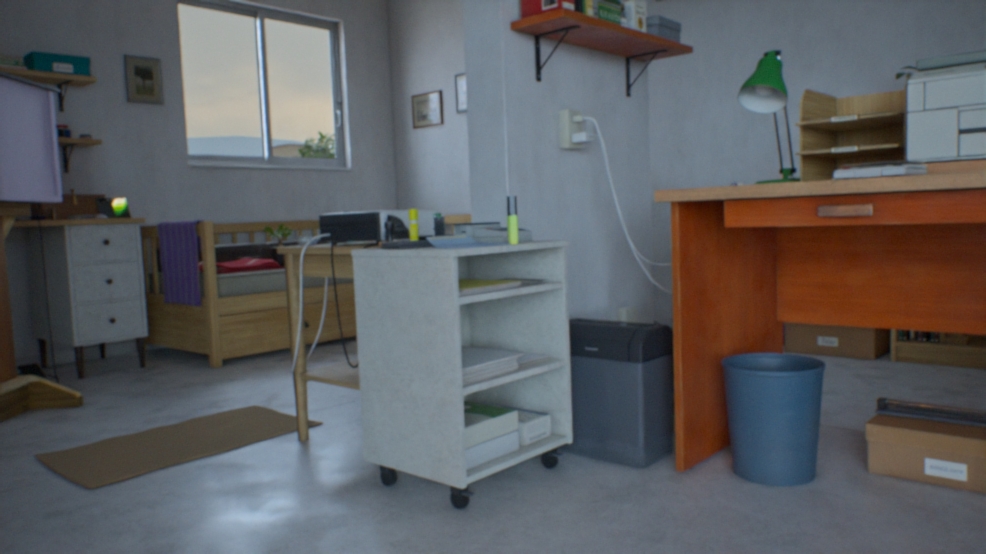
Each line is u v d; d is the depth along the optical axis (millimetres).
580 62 2422
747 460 1905
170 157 4446
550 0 2081
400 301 1832
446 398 1753
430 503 1849
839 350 3397
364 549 1605
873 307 2231
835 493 1811
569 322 2203
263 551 1614
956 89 1679
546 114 2298
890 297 2198
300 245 2356
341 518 1777
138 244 3755
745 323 2247
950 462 1812
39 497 1998
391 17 5618
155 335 4150
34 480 2138
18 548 1679
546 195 2307
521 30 2176
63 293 3589
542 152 2288
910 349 3222
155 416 2813
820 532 1600
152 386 3351
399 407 1868
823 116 2173
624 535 1623
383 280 1868
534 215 2266
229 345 3788
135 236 3745
